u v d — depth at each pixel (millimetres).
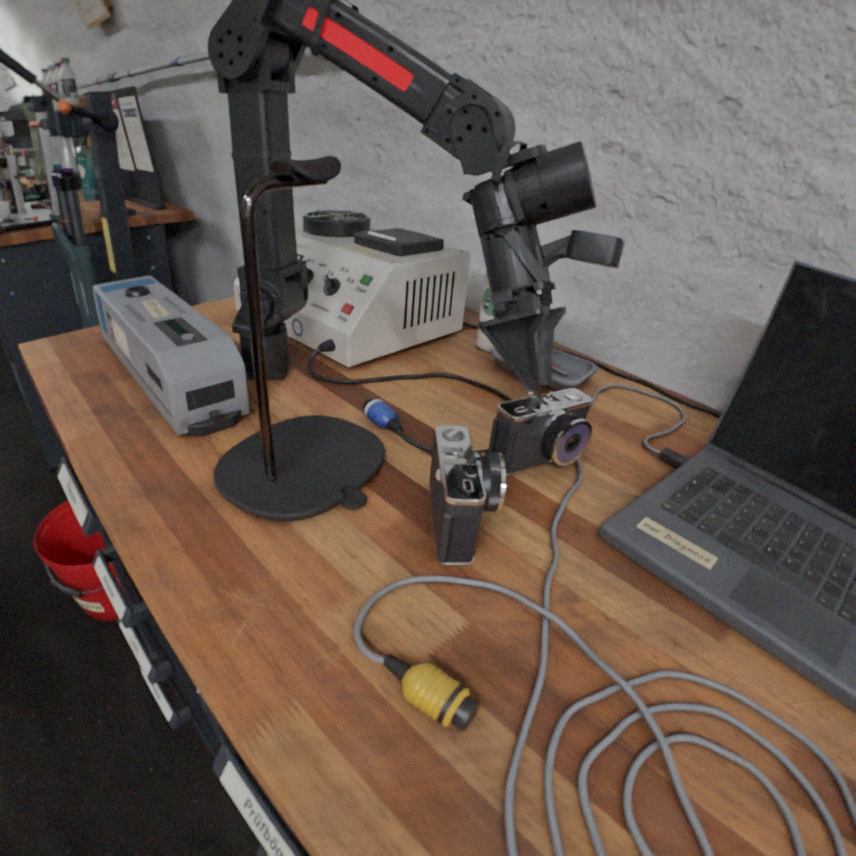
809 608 368
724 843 241
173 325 555
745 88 519
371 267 677
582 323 873
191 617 344
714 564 406
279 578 382
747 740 293
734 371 713
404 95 436
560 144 744
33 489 1657
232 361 532
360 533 432
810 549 426
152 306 607
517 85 738
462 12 724
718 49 516
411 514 457
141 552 389
